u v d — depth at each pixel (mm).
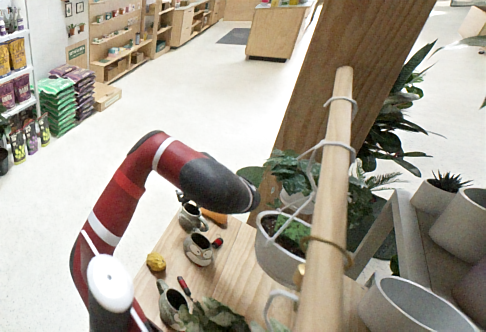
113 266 400
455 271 752
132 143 2726
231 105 3059
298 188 646
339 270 287
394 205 984
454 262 772
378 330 620
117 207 616
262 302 774
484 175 1710
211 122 2816
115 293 366
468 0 4735
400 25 624
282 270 551
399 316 580
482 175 1713
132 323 375
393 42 639
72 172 2475
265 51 4012
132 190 606
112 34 4308
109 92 3601
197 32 6076
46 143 2955
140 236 1752
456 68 2922
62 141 3003
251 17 6481
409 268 778
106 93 3584
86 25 3966
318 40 749
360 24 675
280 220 602
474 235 741
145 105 3442
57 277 1603
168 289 779
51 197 2227
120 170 637
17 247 1844
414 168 1300
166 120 3015
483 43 653
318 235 326
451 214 786
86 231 663
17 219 2075
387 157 1341
